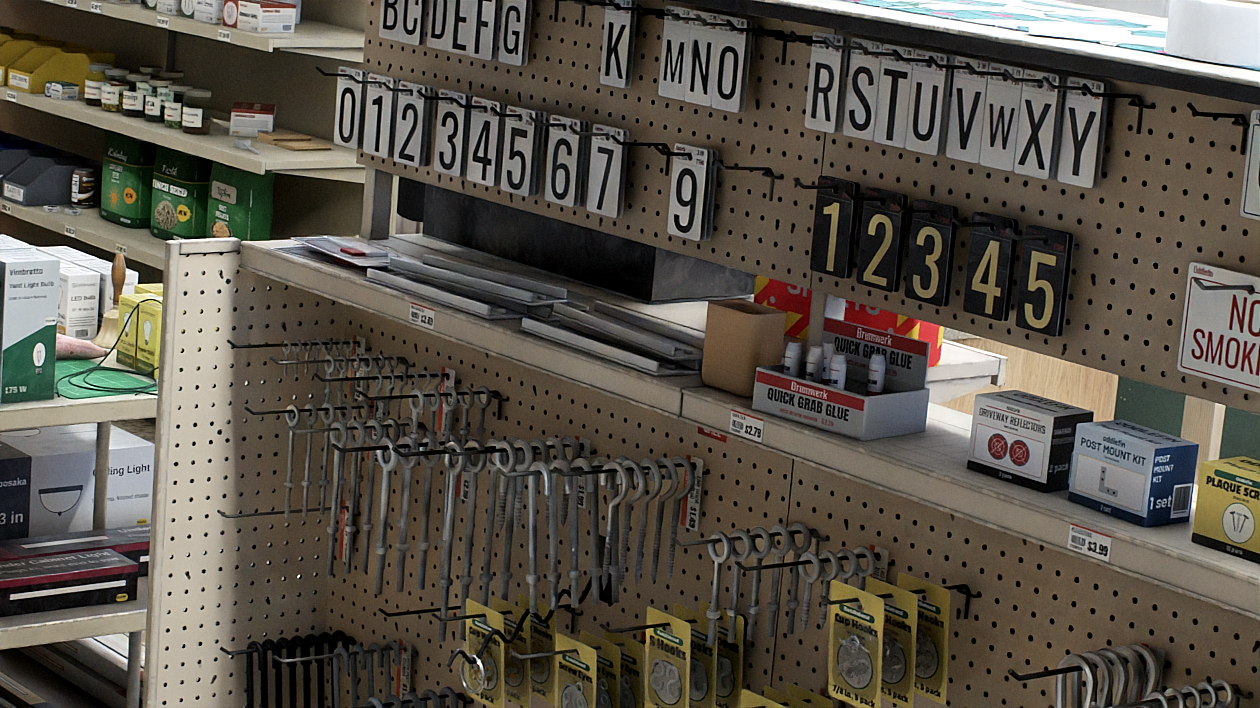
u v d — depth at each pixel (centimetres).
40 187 823.8
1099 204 270.9
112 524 489.3
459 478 354.4
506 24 338.2
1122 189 268.5
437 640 362.2
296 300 368.8
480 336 322.0
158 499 360.9
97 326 481.5
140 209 796.7
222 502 367.9
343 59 724.9
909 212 281.1
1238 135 257.2
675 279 341.7
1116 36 259.7
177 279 355.9
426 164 352.8
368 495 357.1
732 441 315.0
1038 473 262.3
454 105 346.1
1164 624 267.7
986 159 277.8
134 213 796.5
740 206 311.5
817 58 295.2
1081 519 252.9
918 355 283.1
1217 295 256.5
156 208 784.4
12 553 448.7
